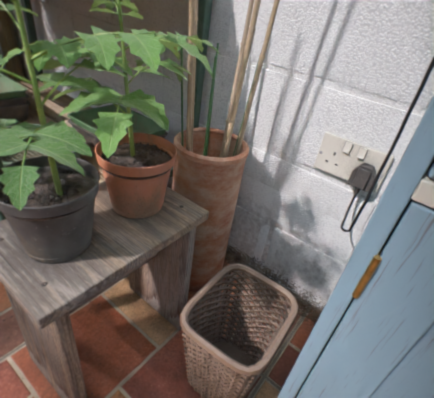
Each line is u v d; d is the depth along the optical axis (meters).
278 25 0.653
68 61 0.280
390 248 0.250
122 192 0.498
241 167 0.693
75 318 0.748
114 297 0.813
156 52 0.279
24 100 0.894
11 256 0.433
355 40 0.579
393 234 0.245
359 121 0.626
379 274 0.264
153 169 0.475
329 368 0.342
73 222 0.402
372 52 0.569
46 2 1.124
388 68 0.564
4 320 0.718
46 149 0.275
